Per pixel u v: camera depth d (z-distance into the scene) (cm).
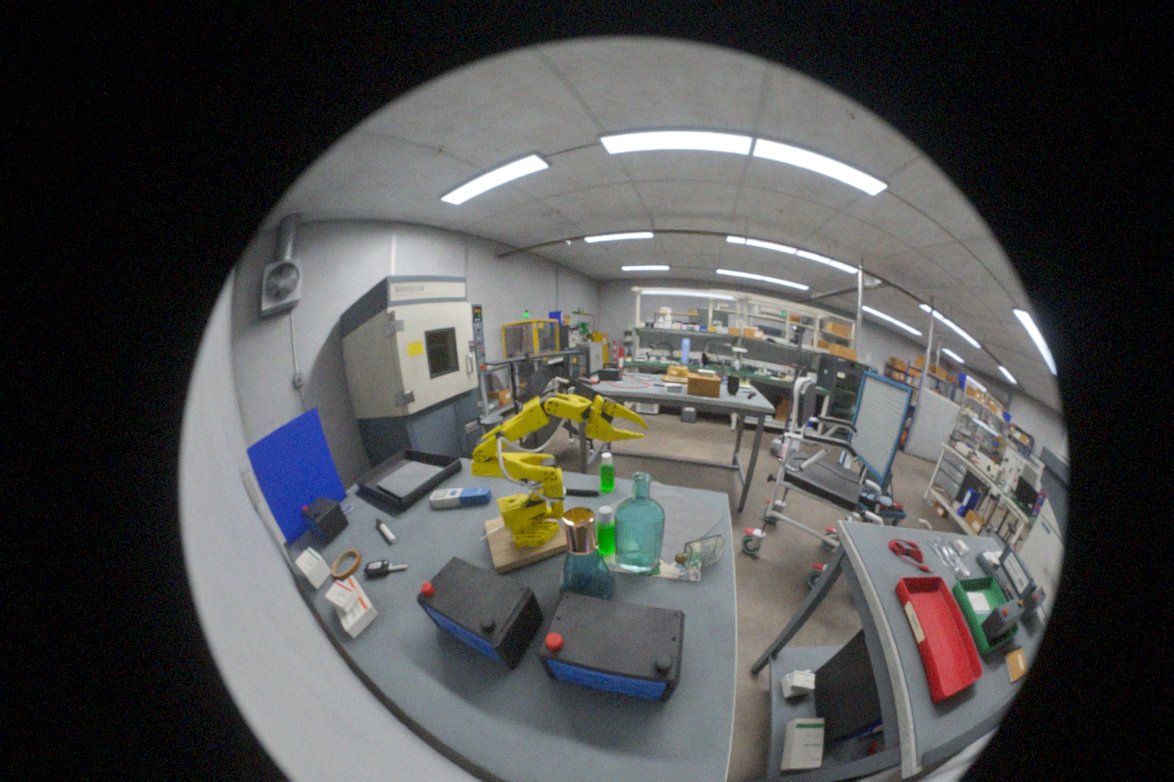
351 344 139.1
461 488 60.5
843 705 43.1
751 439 311.3
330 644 22.2
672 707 24.6
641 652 24.3
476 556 45.1
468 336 197.1
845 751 36.8
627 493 64.0
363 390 160.6
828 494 104.1
